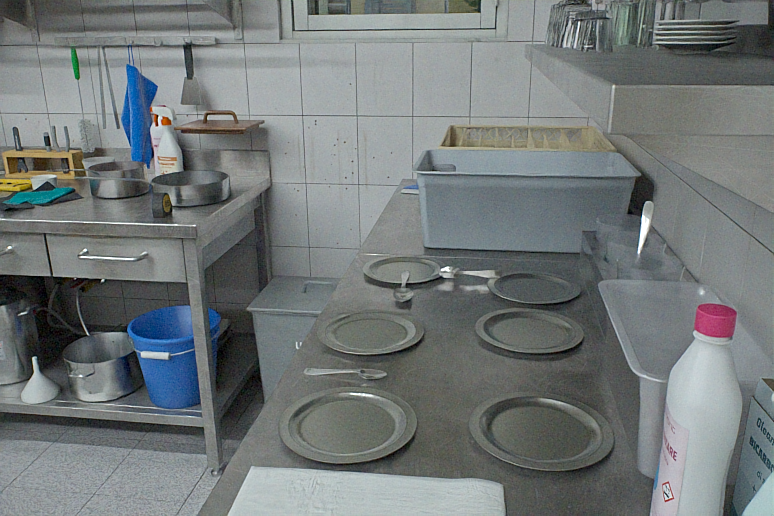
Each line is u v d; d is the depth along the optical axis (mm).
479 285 1447
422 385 1042
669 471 672
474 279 1482
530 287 1431
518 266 1561
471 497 773
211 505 783
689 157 581
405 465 851
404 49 2360
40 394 2264
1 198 2240
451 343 1181
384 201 2544
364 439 904
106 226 1964
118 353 2467
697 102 466
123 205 2148
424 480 810
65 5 2485
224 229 2211
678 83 471
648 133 477
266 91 2478
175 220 1971
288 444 883
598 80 530
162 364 2143
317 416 959
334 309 1330
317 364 1111
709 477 646
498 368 1092
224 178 2281
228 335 2602
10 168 2586
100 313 2885
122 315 2872
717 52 1038
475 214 1633
